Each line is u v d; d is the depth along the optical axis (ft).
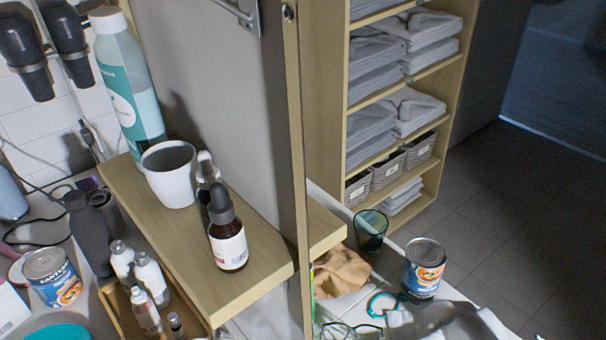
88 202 3.110
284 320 1.944
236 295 1.334
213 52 1.319
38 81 3.499
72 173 4.557
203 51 1.373
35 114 4.058
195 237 1.526
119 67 1.476
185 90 1.658
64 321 3.181
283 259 1.436
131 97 1.549
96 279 3.462
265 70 1.123
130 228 3.884
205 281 1.379
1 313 3.022
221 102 1.437
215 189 1.211
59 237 3.832
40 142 4.204
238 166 1.569
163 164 1.676
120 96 1.556
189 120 1.775
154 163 1.640
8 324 3.096
